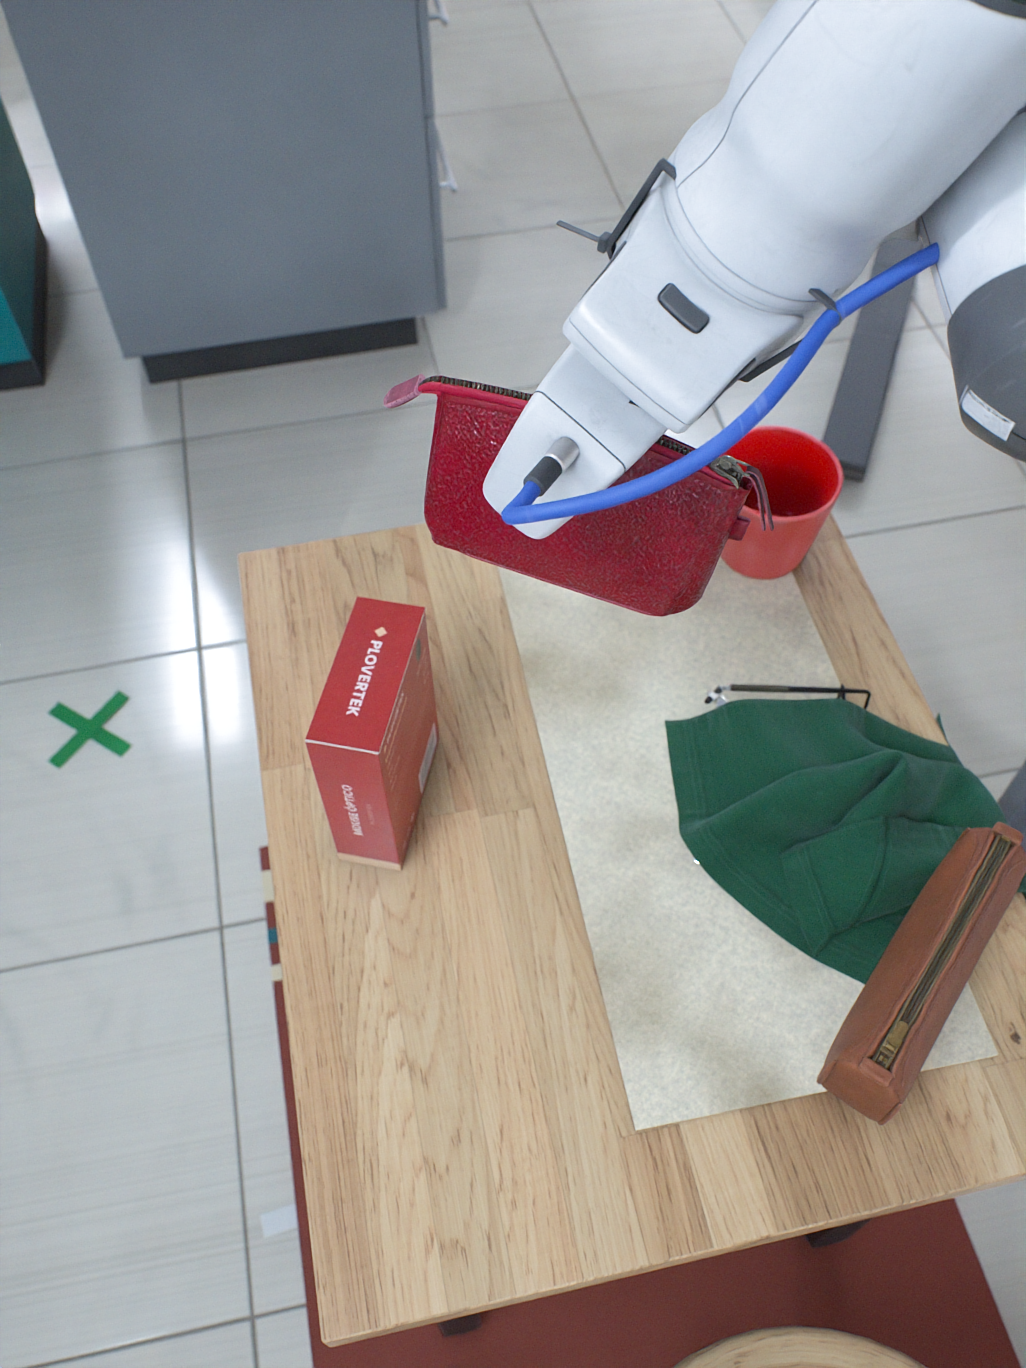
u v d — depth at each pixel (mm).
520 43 2753
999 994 818
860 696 961
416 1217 740
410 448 1988
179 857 1556
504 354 2122
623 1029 804
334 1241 732
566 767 922
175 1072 1396
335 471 1958
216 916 1508
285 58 1667
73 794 1612
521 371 2095
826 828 867
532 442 496
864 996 757
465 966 834
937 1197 746
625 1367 1211
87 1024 1429
